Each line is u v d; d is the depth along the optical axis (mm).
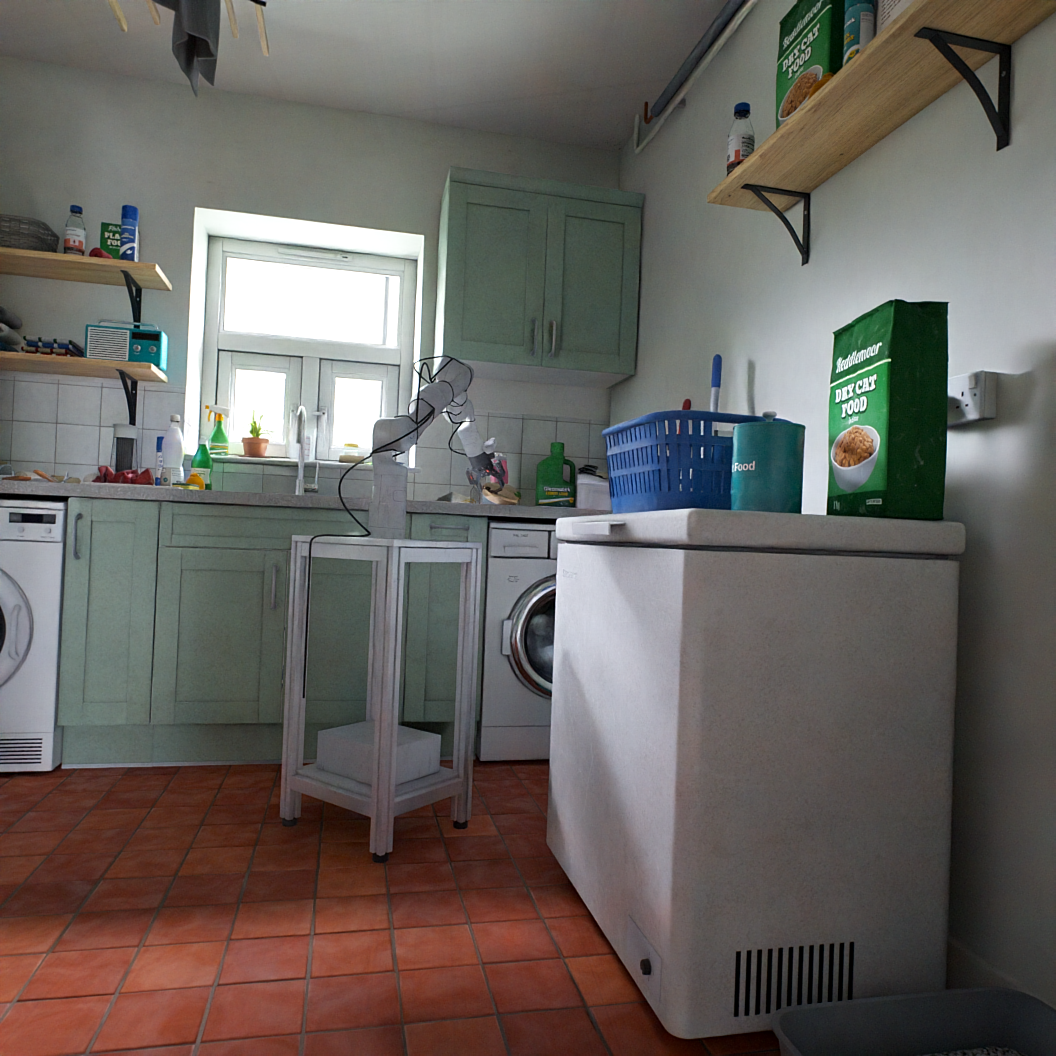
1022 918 1292
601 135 3355
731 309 2388
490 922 1626
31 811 2140
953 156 1516
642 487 1729
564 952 1514
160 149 3072
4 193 2951
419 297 3391
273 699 2599
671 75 2907
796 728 1235
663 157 2984
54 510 2439
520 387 3384
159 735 2582
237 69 2979
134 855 1878
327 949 1490
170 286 3049
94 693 2488
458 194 2994
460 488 3325
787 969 1230
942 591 1295
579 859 1673
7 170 2954
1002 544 1363
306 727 2684
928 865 1287
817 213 1960
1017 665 1322
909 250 1626
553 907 1699
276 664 2601
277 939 1519
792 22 1874
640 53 2784
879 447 1313
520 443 3383
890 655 1273
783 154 1802
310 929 1565
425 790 2016
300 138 3188
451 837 2077
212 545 2560
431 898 1718
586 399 3449
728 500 1647
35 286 2973
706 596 1203
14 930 1515
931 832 1288
